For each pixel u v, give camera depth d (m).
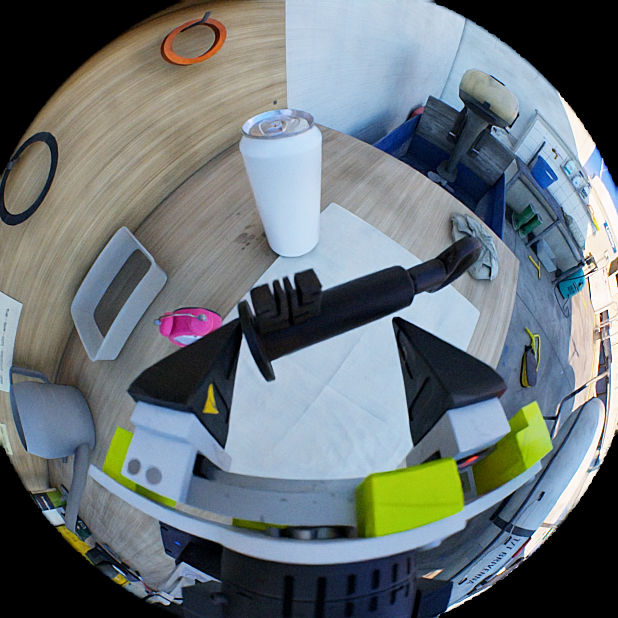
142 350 0.244
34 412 0.080
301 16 0.117
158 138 0.208
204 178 0.319
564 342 1.154
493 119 0.362
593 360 1.056
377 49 0.318
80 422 0.174
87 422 0.191
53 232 0.134
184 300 0.263
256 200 0.191
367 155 0.340
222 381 0.077
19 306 0.099
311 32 0.181
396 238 0.291
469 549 0.327
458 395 0.051
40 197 0.072
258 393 0.236
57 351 0.211
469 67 0.580
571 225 0.716
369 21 0.161
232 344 0.092
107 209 0.213
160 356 0.243
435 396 0.059
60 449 0.105
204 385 0.063
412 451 0.069
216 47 0.109
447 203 0.317
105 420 0.211
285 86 0.298
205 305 0.261
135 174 0.220
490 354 0.250
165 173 0.270
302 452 0.220
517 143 0.902
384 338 0.255
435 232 0.298
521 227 1.405
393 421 0.229
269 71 0.236
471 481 0.899
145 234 0.290
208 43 0.104
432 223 0.302
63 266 0.179
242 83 0.229
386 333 0.256
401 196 0.314
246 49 0.157
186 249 0.281
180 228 0.291
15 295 0.086
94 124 0.093
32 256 0.107
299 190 0.168
